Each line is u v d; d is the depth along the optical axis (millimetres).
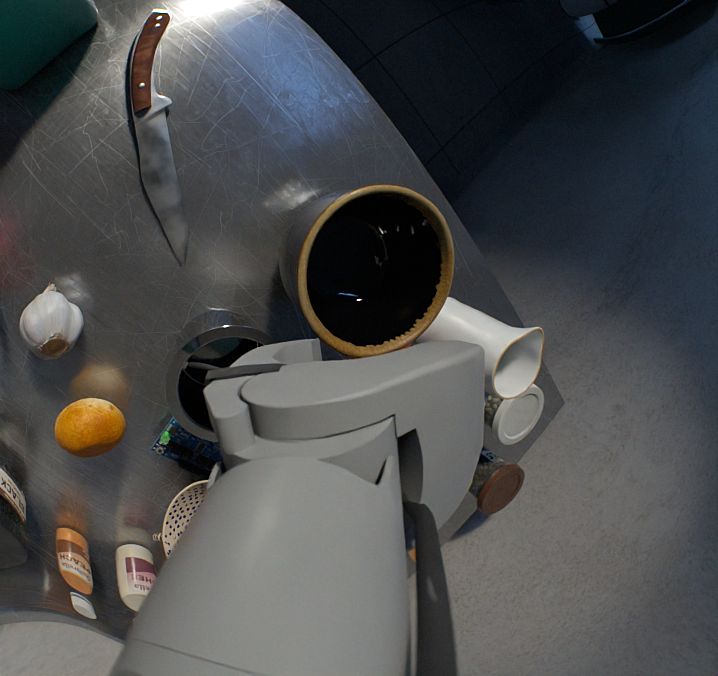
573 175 926
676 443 429
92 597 281
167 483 322
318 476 96
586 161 922
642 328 575
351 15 947
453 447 155
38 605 187
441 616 68
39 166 189
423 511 138
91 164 213
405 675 56
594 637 306
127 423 288
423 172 328
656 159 732
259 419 120
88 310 247
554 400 555
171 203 247
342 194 239
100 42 159
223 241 276
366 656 53
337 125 281
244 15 213
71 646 200
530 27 1204
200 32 206
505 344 291
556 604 412
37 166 188
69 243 225
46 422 253
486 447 513
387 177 315
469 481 177
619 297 642
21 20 117
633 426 499
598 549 427
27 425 244
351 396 119
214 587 59
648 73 911
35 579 204
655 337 548
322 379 134
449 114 1220
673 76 796
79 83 173
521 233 932
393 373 133
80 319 225
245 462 112
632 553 381
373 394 122
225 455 120
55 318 203
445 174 1298
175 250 261
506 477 458
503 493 470
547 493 535
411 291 300
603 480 486
